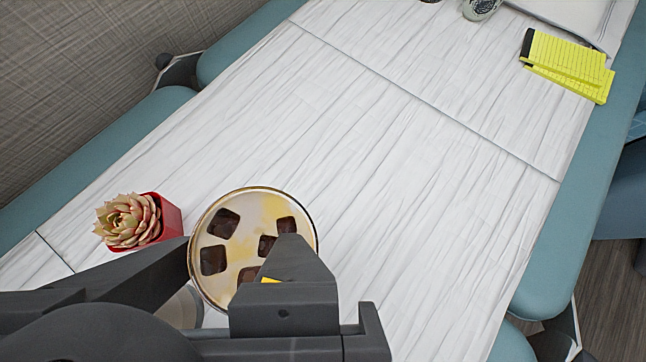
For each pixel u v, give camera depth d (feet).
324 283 0.267
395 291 0.880
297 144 1.075
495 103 1.189
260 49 1.251
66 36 0.967
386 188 1.016
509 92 1.216
